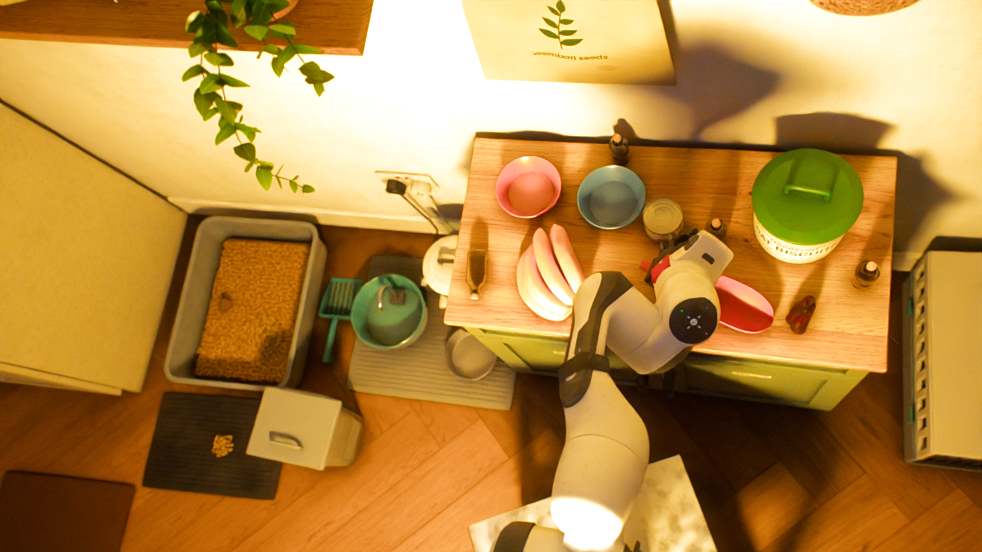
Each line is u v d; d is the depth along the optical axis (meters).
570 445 1.159
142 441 2.695
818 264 1.672
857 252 1.663
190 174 2.530
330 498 2.522
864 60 1.424
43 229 2.313
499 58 1.468
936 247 2.200
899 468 2.237
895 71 1.444
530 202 1.824
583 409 1.186
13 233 2.225
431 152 2.077
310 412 2.342
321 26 1.245
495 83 1.682
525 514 1.816
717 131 1.742
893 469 2.239
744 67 1.493
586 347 1.239
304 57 1.702
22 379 2.647
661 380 2.190
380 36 1.575
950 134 1.626
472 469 2.458
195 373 2.682
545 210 1.777
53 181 2.331
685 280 1.308
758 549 2.252
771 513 2.268
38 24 1.349
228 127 1.146
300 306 2.565
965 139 1.637
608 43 1.378
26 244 2.266
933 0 1.256
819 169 1.553
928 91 1.491
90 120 2.229
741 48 1.437
